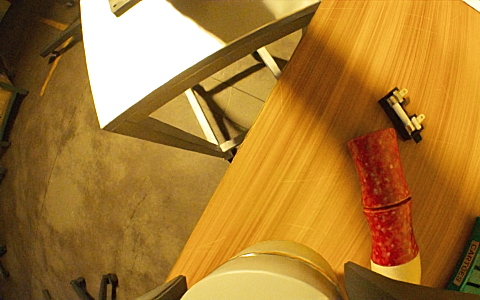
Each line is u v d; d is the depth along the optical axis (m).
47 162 1.155
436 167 0.134
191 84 0.263
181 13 0.239
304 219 0.150
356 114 0.151
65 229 1.068
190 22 0.234
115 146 1.042
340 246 0.142
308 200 0.151
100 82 0.250
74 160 1.097
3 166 1.316
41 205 1.136
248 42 0.237
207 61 0.232
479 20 0.131
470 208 0.122
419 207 0.133
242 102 0.942
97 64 0.256
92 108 1.108
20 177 1.225
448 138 0.133
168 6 0.245
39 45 1.375
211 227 0.161
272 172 0.157
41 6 1.520
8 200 1.255
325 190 0.149
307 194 0.151
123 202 0.999
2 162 1.327
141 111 0.259
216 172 0.929
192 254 0.161
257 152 0.161
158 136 0.352
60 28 1.321
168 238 0.935
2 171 1.234
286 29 0.242
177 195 0.949
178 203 0.944
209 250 0.159
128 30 0.253
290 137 0.158
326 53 0.160
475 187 0.123
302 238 0.148
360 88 0.152
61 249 1.064
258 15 0.219
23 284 1.149
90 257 1.011
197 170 0.945
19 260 1.173
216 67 0.255
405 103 0.144
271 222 0.154
